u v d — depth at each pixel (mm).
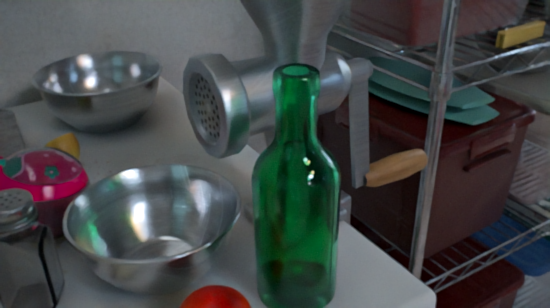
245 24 945
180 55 905
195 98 449
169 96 803
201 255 404
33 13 763
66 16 788
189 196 504
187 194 505
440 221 843
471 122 796
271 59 436
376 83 935
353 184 558
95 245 462
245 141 417
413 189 819
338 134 936
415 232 757
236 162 628
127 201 497
